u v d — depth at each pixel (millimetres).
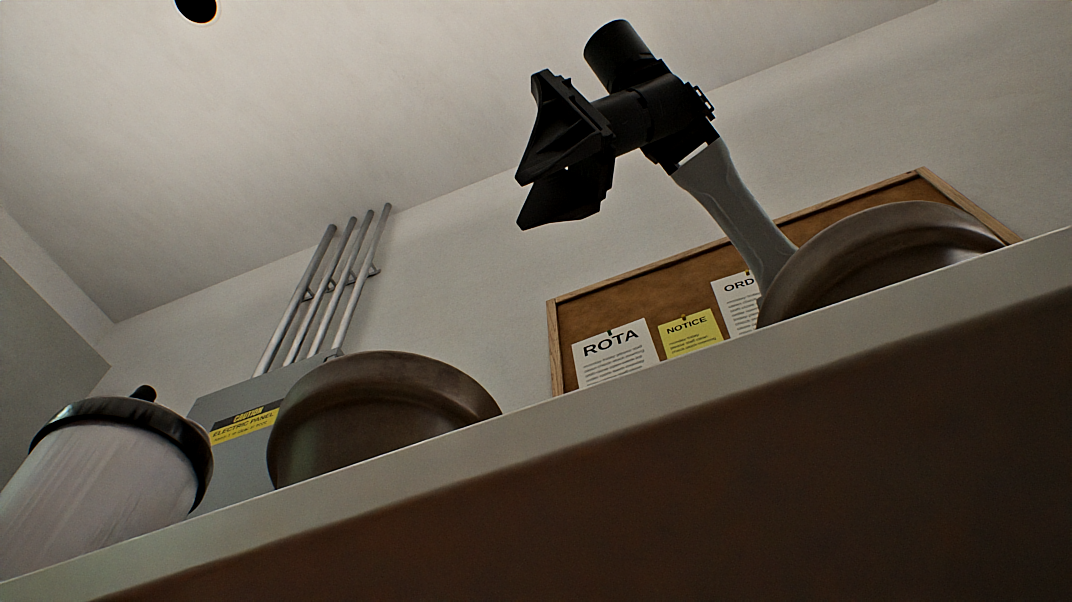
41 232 2173
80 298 2281
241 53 1912
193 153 2062
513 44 1947
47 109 1963
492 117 2061
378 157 2107
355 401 285
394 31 1906
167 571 195
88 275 2269
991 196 1185
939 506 195
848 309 177
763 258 709
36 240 2187
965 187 1232
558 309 1382
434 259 1828
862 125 1550
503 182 2088
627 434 172
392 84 1987
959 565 212
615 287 1369
